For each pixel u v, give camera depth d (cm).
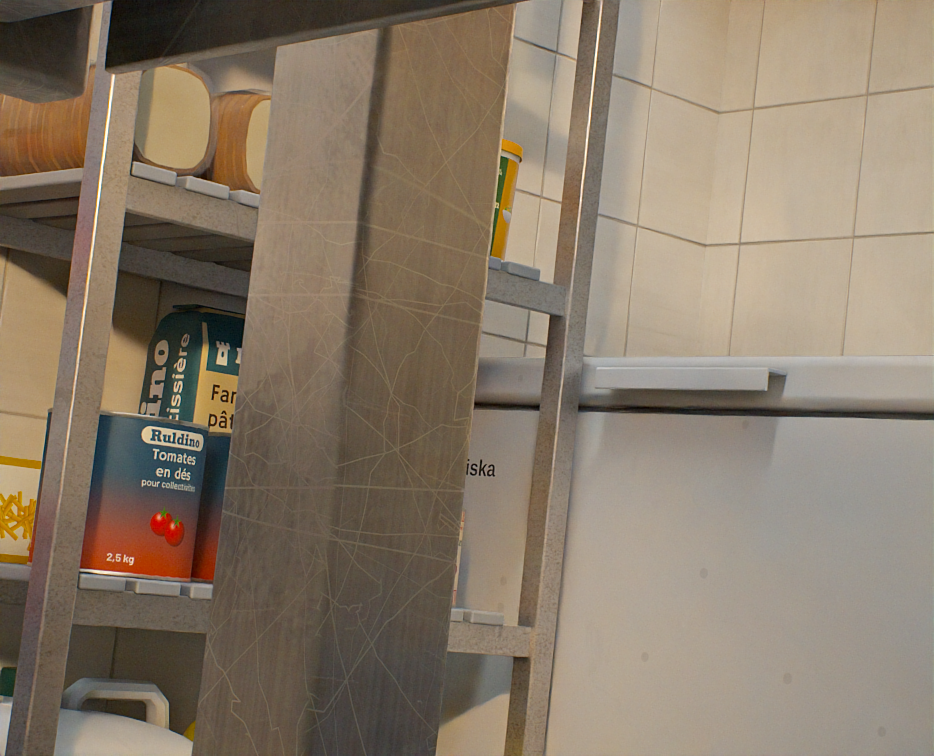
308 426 44.5
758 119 305.6
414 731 45.2
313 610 43.5
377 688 44.5
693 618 218.9
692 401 223.2
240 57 249.2
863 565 204.3
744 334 301.3
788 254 297.7
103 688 206.4
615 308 295.5
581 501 233.1
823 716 205.2
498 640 223.8
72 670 233.2
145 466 194.4
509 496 241.6
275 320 45.9
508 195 228.3
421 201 45.3
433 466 45.6
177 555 196.9
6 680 199.9
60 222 224.1
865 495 205.3
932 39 285.3
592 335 292.1
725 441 219.2
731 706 213.6
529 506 239.0
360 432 44.1
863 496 205.5
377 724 44.5
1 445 226.9
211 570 206.6
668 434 225.1
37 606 184.7
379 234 44.5
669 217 303.5
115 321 236.9
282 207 46.4
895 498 202.8
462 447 46.2
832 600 206.4
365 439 44.2
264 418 45.7
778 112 303.0
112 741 198.3
